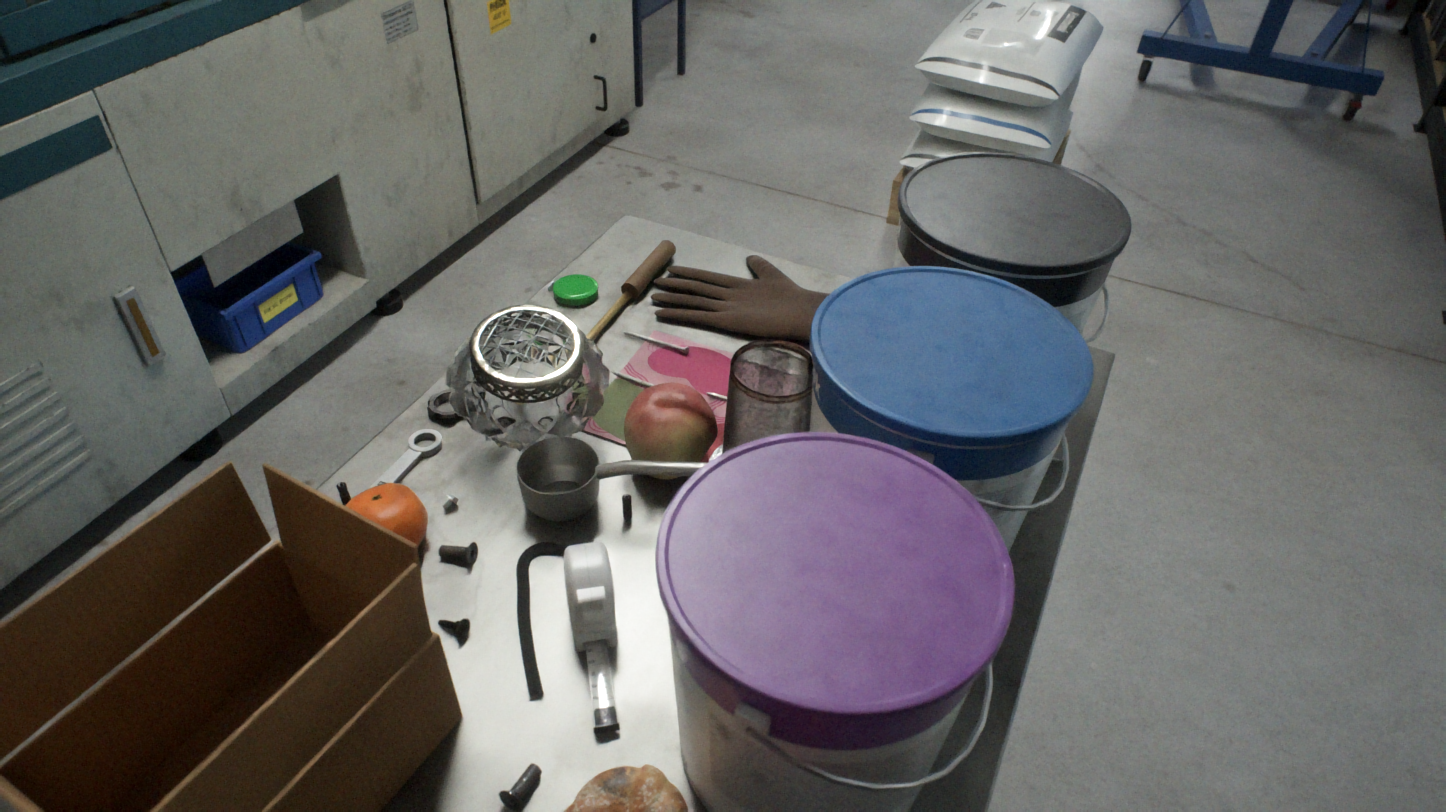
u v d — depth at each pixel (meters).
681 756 0.644
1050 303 0.779
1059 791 1.515
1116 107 3.493
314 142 1.996
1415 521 1.972
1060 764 1.549
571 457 0.826
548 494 0.762
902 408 0.618
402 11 2.124
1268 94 3.613
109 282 1.676
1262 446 2.133
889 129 3.312
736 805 0.570
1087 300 0.800
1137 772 1.542
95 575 0.539
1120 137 3.305
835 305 0.703
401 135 2.247
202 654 0.623
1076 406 0.621
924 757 0.530
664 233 1.151
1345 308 2.550
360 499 0.754
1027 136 2.496
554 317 0.846
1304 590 1.830
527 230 2.756
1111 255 0.765
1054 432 0.629
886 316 0.694
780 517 0.544
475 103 2.433
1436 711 1.639
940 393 0.630
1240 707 1.636
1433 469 2.090
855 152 3.175
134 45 1.582
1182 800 1.508
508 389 0.783
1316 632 1.757
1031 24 2.564
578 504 0.780
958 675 0.467
